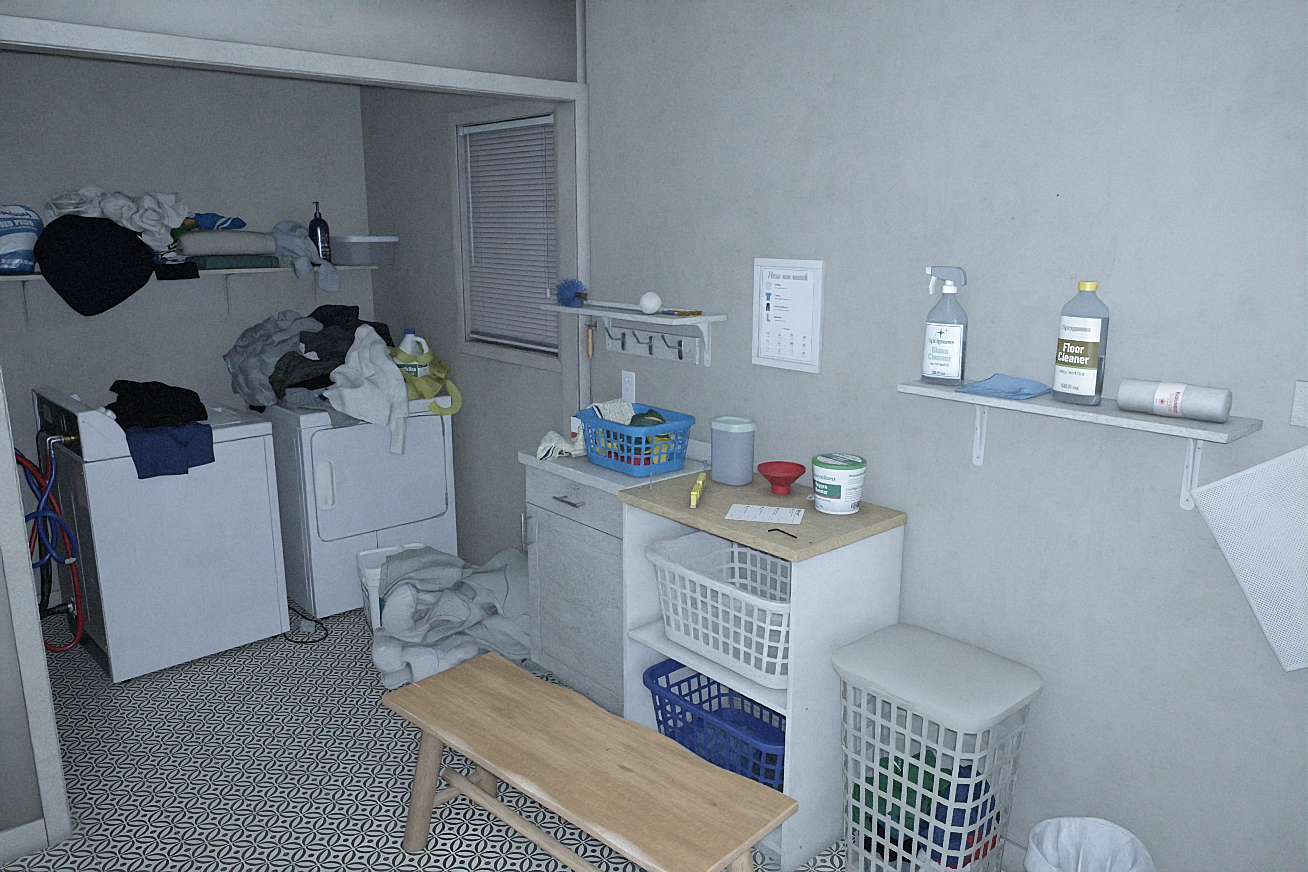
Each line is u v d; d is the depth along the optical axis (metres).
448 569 3.766
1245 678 2.017
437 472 4.301
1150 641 2.157
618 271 3.386
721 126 2.912
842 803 2.623
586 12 3.310
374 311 4.921
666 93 3.071
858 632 2.531
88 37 2.355
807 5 2.608
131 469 3.396
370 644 3.856
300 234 4.485
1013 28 2.187
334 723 3.251
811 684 2.428
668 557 2.932
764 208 2.831
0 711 2.487
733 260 2.957
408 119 4.361
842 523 2.486
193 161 4.245
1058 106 2.136
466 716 2.408
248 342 4.135
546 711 2.434
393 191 4.573
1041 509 2.308
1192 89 1.929
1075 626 2.287
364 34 2.817
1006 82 2.218
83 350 4.085
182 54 2.500
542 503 3.286
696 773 2.163
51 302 3.978
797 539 2.361
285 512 4.137
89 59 3.921
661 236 3.189
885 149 2.489
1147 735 2.194
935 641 2.424
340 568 4.067
